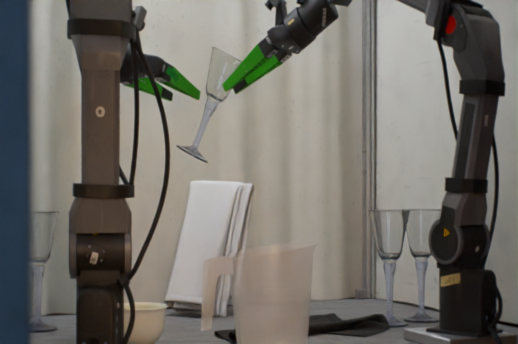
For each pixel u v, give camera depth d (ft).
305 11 6.010
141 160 6.690
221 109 6.958
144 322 5.016
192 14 6.839
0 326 0.789
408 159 7.051
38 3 6.393
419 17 6.914
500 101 6.137
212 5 6.930
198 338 5.473
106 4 4.393
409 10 7.036
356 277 7.370
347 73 7.344
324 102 7.213
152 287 6.747
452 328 5.240
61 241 6.502
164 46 6.795
